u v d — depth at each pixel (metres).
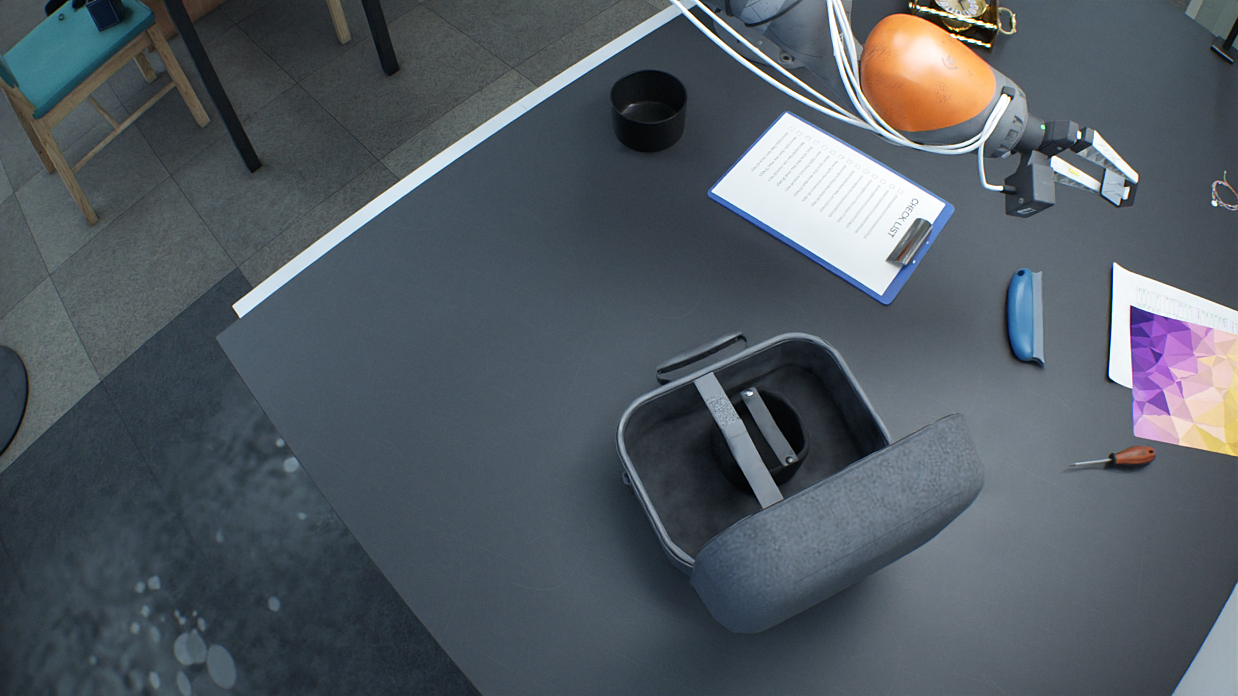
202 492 1.893
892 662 0.950
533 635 0.985
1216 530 0.995
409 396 1.147
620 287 1.222
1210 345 1.137
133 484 1.904
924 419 1.105
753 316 1.191
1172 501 1.022
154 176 2.411
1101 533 1.009
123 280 2.216
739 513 1.046
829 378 1.086
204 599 1.762
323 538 1.836
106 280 2.220
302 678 1.676
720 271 1.230
